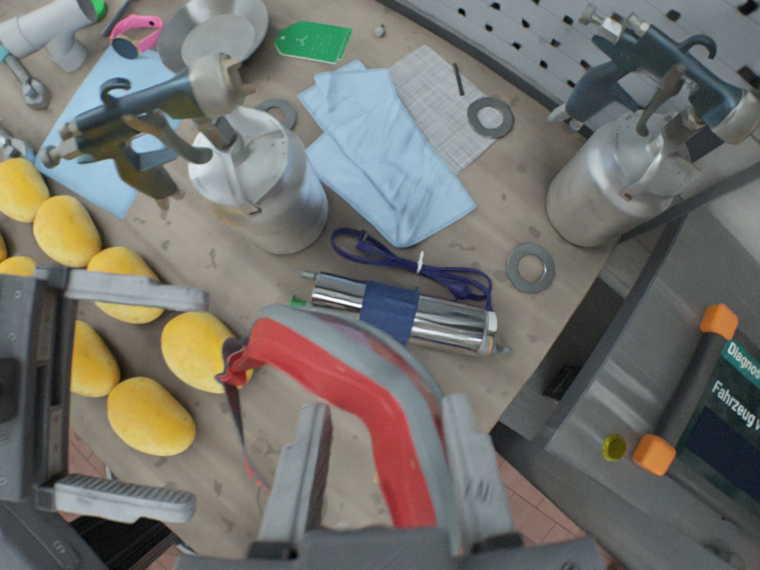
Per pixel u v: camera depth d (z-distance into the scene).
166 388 0.425
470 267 0.443
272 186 0.297
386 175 0.437
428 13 0.467
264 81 0.479
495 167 0.460
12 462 0.155
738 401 0.368
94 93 0.482
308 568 0.072
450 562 0.072
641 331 0.411
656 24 0.278
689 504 0.380
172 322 0.384
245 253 0.447
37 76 0.491
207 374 0.375
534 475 0.370
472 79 0.478
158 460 0.413
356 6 0.496
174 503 0.178
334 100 0.458
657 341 0.410
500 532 0.109
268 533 0.114
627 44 0.227
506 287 0.440
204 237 0.450
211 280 0.442
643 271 0.459
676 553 0.169
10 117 0.482
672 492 0.383
